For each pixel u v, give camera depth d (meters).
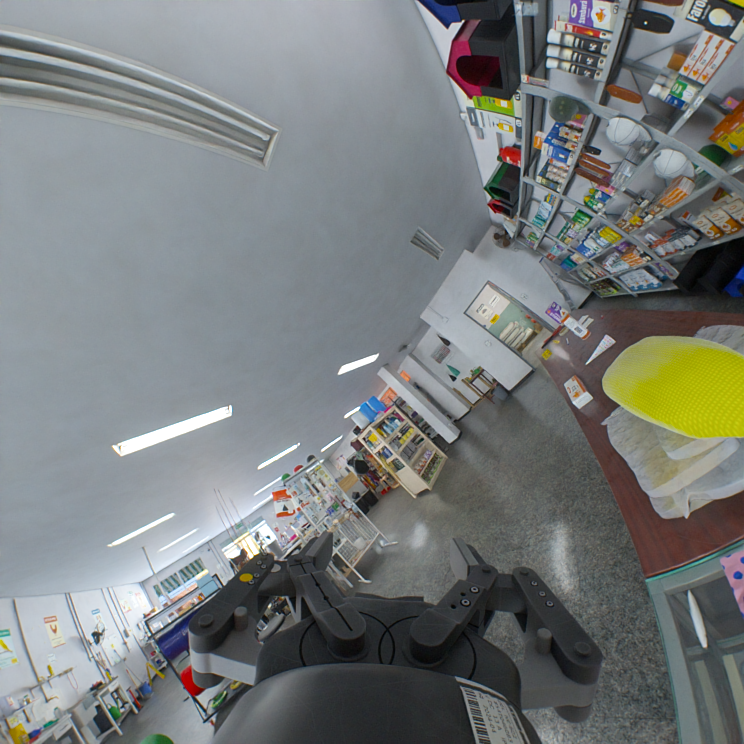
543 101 0.861
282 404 3.162
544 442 1.864
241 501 5.413
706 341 0.146
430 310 4.931
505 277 3.762
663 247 0.908
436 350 6.804
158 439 1.645
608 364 0.604
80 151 0.321
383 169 1.479
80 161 0.343
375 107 1.012
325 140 1.027
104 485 1.281
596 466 1.051
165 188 0.672
